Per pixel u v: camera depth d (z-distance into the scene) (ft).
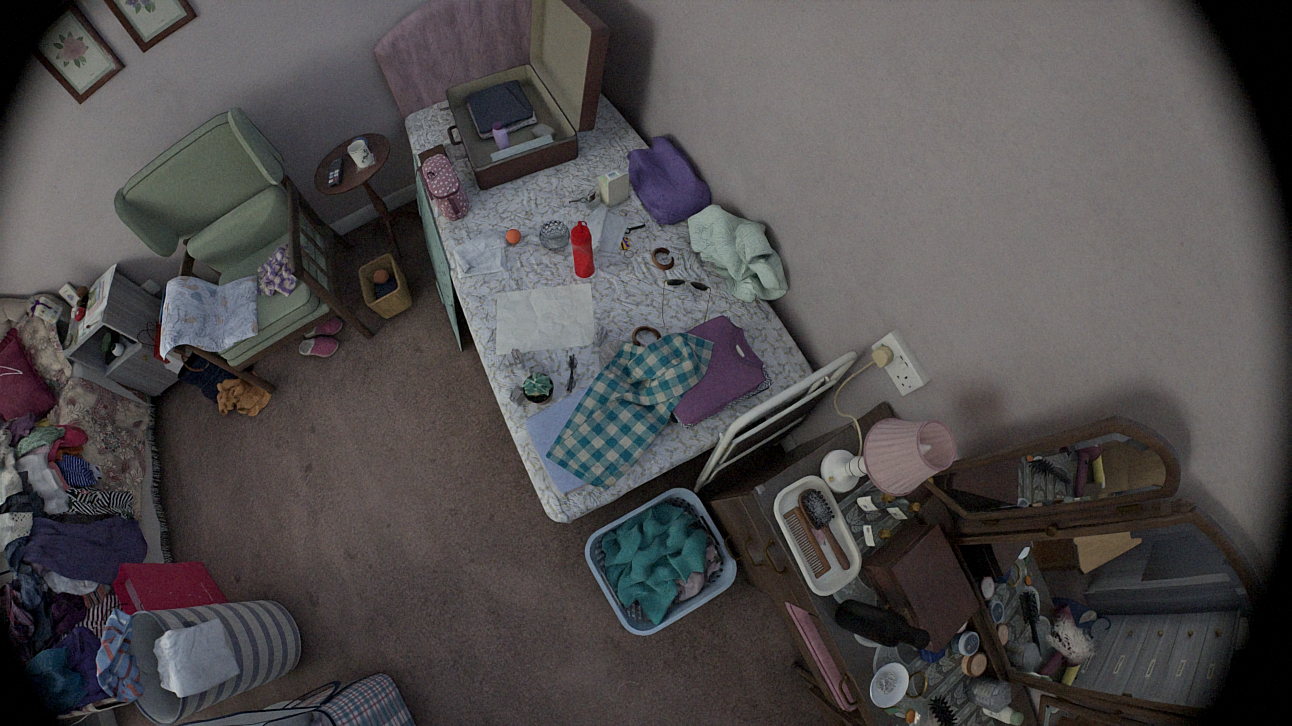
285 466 4.987
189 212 3.664
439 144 4.750
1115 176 1.012
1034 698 2.130
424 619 4.417
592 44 3.388
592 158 4.766
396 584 4.550
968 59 1.388
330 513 4.808
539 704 4.116
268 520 4.675
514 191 4.529
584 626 4.515
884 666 2.297
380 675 3.960
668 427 3.601
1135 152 0.884
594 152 4.810
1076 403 1.570
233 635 3.050
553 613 4.557
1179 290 0.895
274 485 4.870
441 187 3.936
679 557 3.967
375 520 4.831
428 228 5.193
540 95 5.158
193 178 3.334
